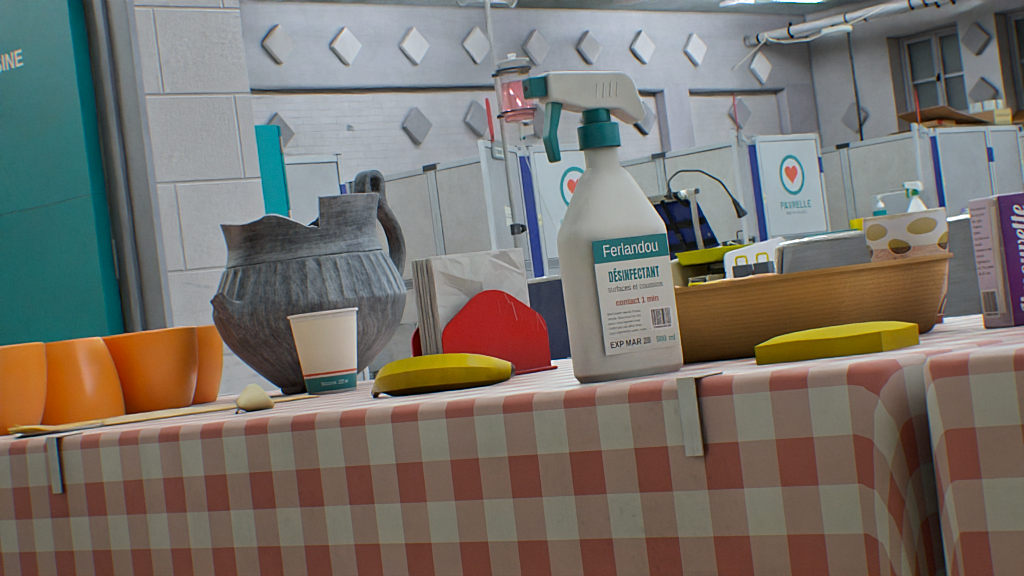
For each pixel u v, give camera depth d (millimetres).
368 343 2524
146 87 4648
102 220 4711
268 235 2498
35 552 2036
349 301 2479
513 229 7490
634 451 1478
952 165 14812
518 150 11699
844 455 1347
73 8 4714
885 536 1332
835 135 26207
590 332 1593
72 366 2466
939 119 19994
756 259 6386
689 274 6817
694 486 1440
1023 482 1252
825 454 1358
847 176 15177
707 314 1739
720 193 13371
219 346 2715
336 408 1785
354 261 2506
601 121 1619
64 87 4737
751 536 1407
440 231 12200
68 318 4792
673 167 13630
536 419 1543
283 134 20250
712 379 1427
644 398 1467
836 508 1354
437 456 1622
